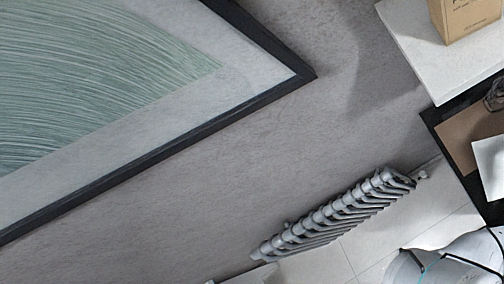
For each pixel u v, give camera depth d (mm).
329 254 1639
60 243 511
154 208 579
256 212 899
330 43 465
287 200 961
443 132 897
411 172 1686
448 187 1742
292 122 594
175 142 436
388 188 1131
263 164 672
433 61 417
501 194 848
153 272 848
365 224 1684
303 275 1610
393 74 655
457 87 408
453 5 348
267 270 1524
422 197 1726
